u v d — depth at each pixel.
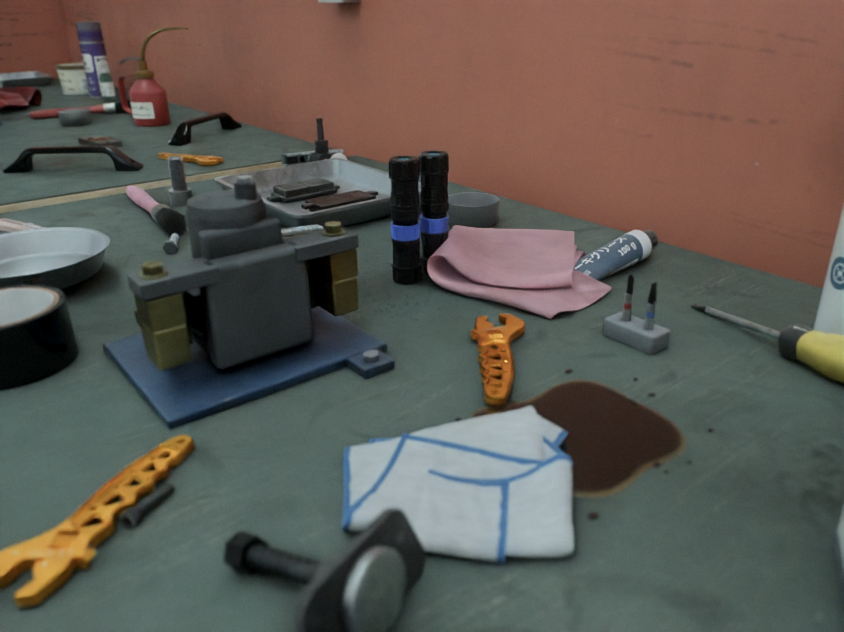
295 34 1.358
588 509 0.398
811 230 0.698
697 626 0.324
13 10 2.516
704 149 0.763
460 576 0.353
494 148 1.016
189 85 1.840
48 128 1.572
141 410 0.497
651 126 0.806
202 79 1.764
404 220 0.675
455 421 0.481
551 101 0.911
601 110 0.854
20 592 0.335
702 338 0.593
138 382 0.517
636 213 0.855
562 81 0.888
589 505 0.401
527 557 0.365
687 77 0.756
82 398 0.513
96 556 0.368
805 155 0.683
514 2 0.914
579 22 0.844
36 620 0.331
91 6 2.306
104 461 0.443
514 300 0.642
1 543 0.378
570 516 0.370
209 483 0.422
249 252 0.512
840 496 0.407
